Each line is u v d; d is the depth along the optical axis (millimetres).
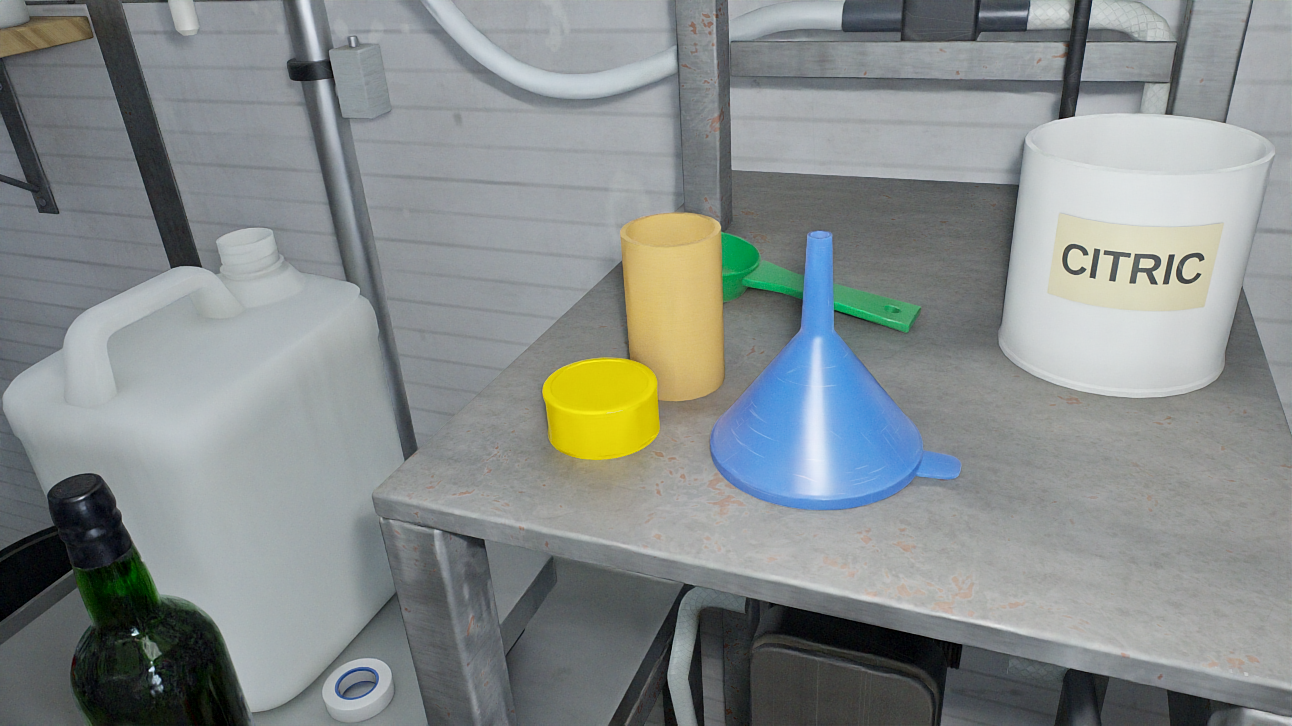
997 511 337
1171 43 477
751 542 331
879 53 532
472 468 384
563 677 867
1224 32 448
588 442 380
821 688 490
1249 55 615
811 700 497
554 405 381
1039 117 680
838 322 479
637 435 384
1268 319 684
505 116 845
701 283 397
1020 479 353
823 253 336
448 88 854
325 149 811
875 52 532
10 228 1186
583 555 344
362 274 865
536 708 837
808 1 556
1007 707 938
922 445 368
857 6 543
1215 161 412
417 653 411
